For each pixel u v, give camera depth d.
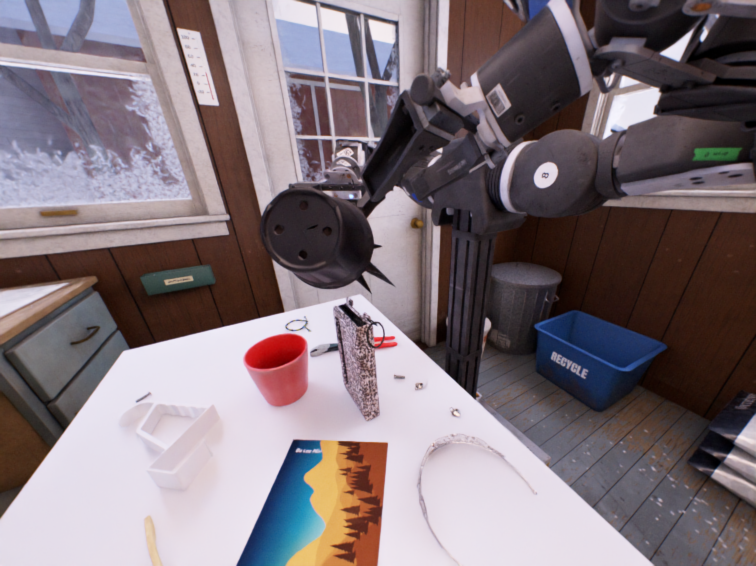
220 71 0.928
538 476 0.337
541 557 0.267
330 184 0.443
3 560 0.285
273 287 1.267
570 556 0.267
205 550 0.283
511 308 1.678
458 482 0.333
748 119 0.173
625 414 1.356
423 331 1.947
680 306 1.304
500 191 0.394
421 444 0.382
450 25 1.246
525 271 1.700
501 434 0.392
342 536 0.287
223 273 1.145
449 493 0.322
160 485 0.342
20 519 0.319
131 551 0.285
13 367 0.603
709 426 1.007
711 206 1.141
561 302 1.824
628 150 0.275
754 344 1.133
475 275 0.532
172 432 0.419
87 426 0.438
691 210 1.201
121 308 1.021
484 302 0.567
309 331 0.681
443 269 1.762
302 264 0.237
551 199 0.335
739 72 0.145
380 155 0.204
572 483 1.067
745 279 1.114
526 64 0.155
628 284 1.467
